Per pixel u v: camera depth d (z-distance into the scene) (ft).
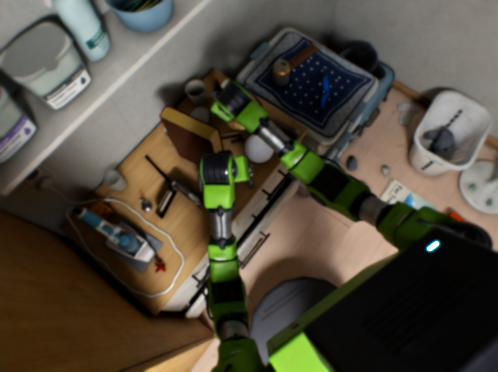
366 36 6.799
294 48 4.675
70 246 3.685
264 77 4.525
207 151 3.370
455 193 6.519
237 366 1.898
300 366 1.554
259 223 4.897
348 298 1.152
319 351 1.043
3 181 2.198
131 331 2.654
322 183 2.655
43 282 2.201
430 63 6.329
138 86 3.490
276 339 1.995
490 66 5.617
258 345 4.962
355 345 0.995
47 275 2.371
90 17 2.228
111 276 3.883
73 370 1.529
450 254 1.103
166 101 4.038
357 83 4.459
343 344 1.016
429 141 6.885
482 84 5.965
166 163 3.944
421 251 1.171
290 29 4.820
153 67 3.503
